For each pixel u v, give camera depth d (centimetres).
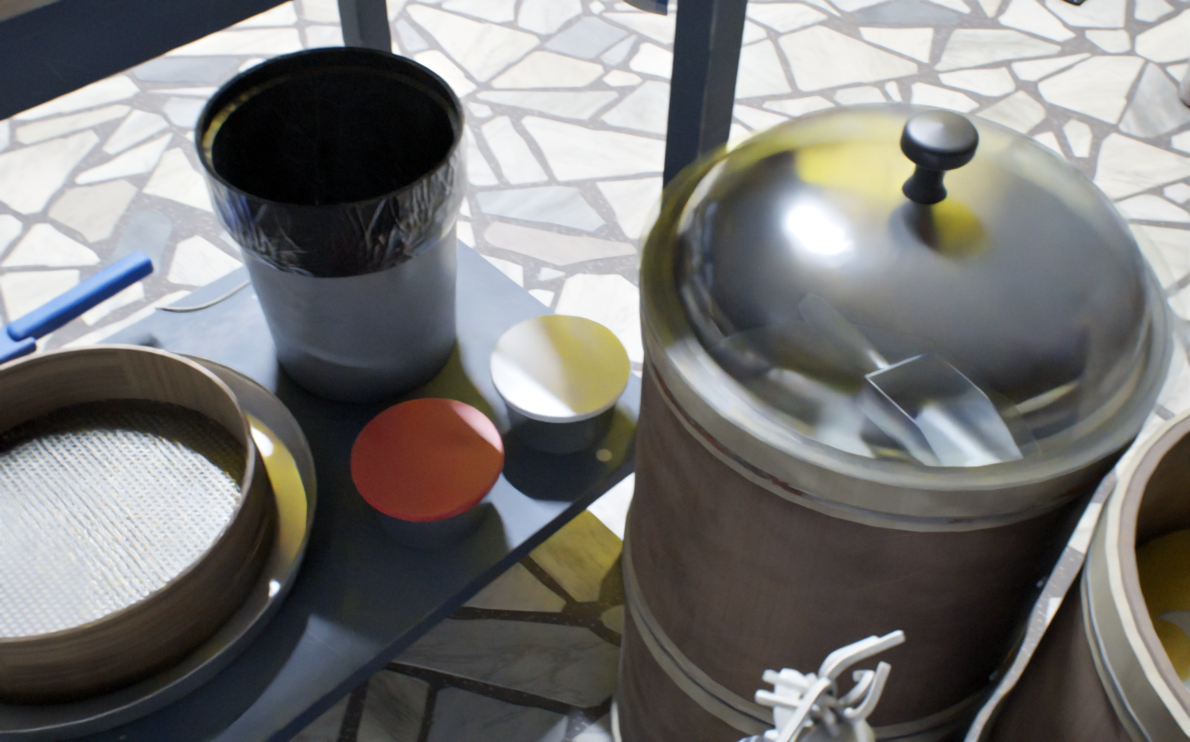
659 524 77.6
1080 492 64.5
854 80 178.8
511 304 121.8
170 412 108.8
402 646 98.2
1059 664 64.3
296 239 95.2
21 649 87.3
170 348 117.2
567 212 158.7
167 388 108.1
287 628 97.4
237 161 106.2
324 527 103.8
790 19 189.2
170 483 103.7
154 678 94.3
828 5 191.8
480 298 122.3
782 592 71.0
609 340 109.3
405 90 107.7
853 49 184.0
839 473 61.2
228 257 152.0
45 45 49.0
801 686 19.4
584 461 108.8
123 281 113.4
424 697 113.1
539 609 119.4
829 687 19.2
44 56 49.2
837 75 179.6
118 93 173.7
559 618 118.9
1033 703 68.0
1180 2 192.5
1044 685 66.4
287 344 109.1
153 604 89.4
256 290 106.7
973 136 62.0
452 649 116.4
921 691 77.2
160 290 148.0
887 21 189.0
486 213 158.4
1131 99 176.1
